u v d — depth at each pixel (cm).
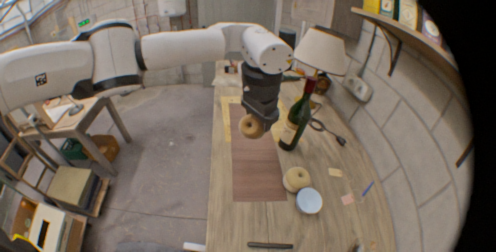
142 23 171.6
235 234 39.8
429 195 14.9
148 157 166.6
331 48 42.2
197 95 238.5
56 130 92.0
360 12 19.4
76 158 167.2
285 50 19.7
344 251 31.1
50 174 156.2
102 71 18.0
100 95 19.9
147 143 179.5
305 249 34.5
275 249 35.9
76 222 96.1
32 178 152.0
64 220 83.3
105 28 15.2
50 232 74.0
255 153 56.6
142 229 118.9
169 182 146.9
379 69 36.3
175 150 170.8
